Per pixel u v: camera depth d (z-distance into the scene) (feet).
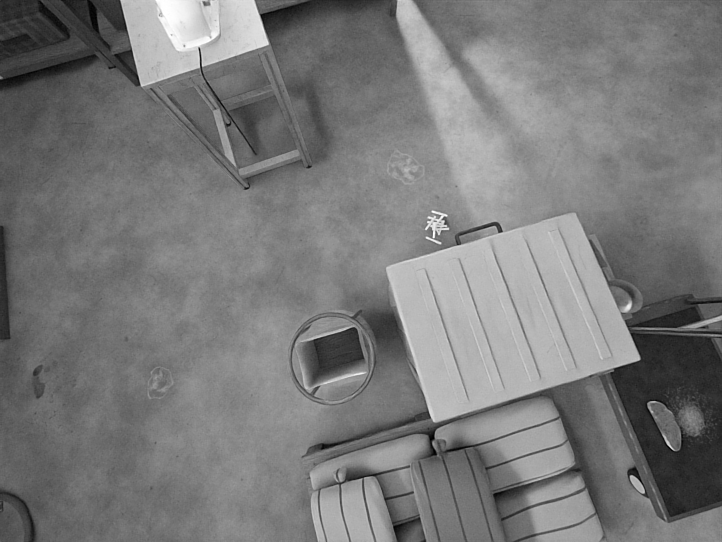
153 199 5.118
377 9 5.665
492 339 2.880
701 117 5.063
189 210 5.061
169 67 2.802
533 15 5.530
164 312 4.764
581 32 5.433
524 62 5.361
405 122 5.224
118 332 4.731
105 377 4.614
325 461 3.906
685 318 3.967
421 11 5.625
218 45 2.828
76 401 4.564
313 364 3.556
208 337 4.672
